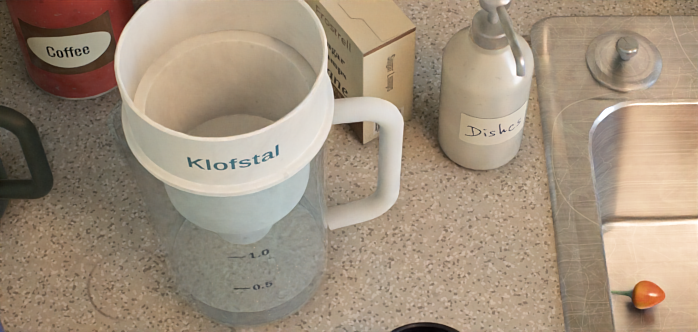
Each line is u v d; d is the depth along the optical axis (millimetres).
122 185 1094
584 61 1160
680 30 1180
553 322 1018
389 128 922
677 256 1245
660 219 1266
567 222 1064
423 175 1097
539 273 1043
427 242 1060
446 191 1087
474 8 1199
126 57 860
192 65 923
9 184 1043
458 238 1062
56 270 1049
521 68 938
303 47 897
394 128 923
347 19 1036
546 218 1071
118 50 844
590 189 1084
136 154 862
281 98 945
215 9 903
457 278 1041
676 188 1230
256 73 938
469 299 1030
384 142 939
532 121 1127
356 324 1019
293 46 908
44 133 1126
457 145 1078
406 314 1024
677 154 1191
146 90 894
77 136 1123
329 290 1036
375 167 1102
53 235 1067
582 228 1063
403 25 1031
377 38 1025
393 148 942
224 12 906
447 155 1100
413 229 1067
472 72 1009
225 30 923
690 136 1171
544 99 1135
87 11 1061
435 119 1129
